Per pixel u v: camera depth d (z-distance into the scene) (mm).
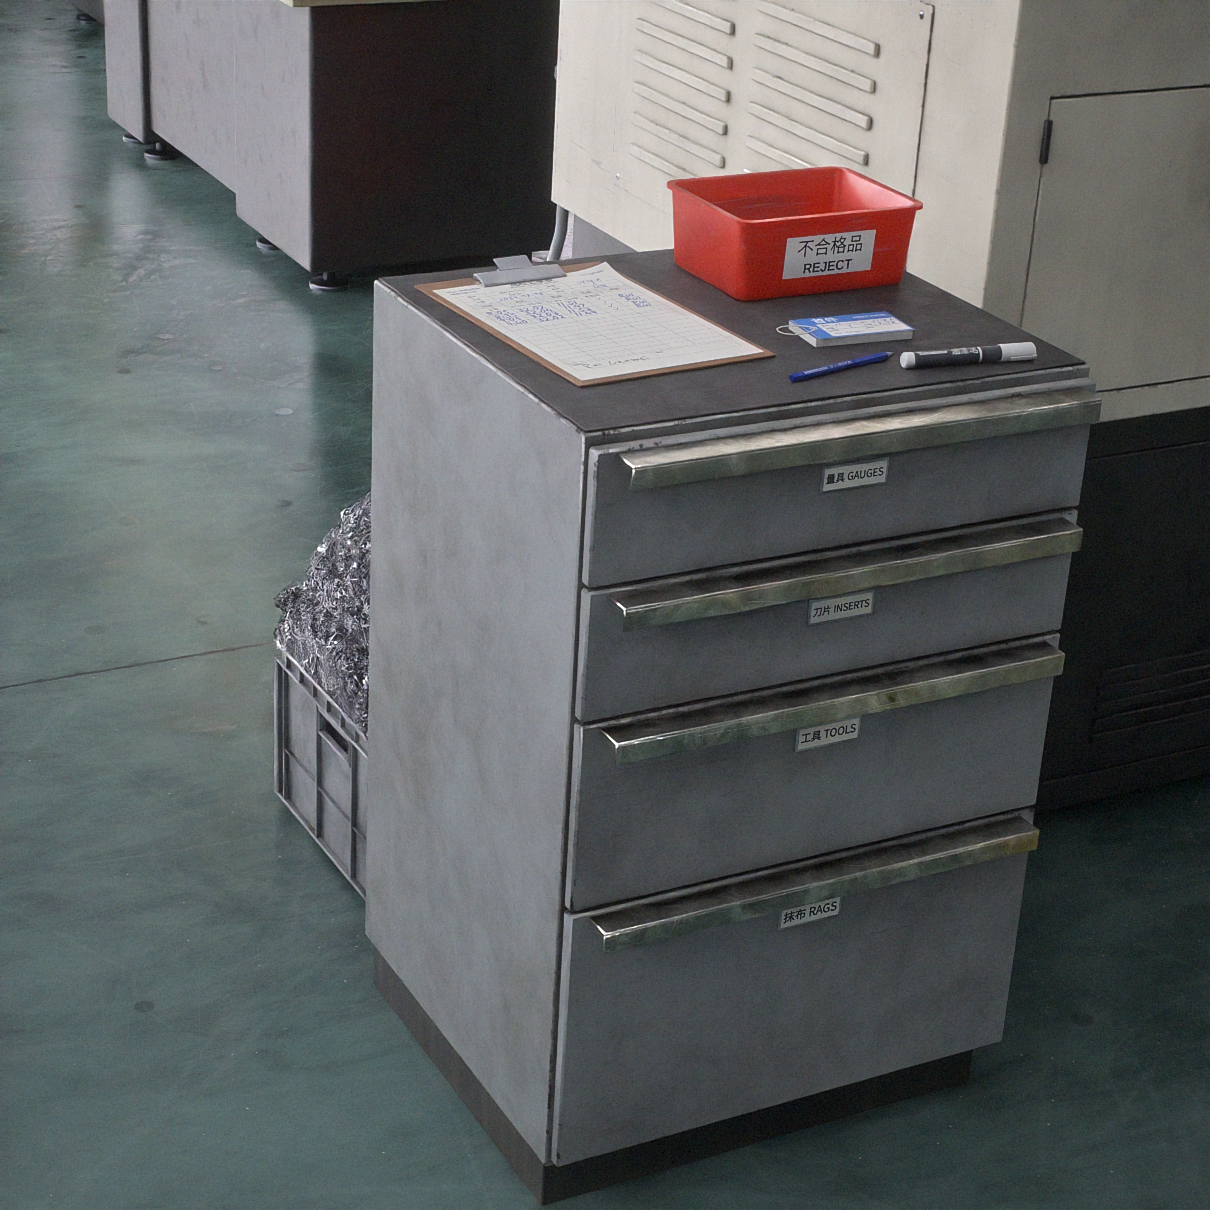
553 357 2357
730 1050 2563
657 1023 2498
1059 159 2850
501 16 5274
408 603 2625
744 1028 2560
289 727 3258
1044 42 2773
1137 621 3261
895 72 2962
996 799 2602
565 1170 2576
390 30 5167
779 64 3188
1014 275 2887
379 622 2710
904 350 2445
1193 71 2892
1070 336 2966
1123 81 2848
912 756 2518
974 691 2475
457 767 2574
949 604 2458
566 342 2400
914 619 2443
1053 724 3264
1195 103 2913
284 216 5387
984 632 2496
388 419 2595
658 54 3464
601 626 2263
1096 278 2949
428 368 2478
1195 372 3088
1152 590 3251
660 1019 2498
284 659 3233
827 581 2325
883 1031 2663
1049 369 2425
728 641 2342
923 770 2533
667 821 2396
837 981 2598
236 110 5554
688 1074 2548
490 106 5347
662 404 2265
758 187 2688
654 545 2254
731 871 2463
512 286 2555
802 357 2409
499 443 2353
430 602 2570
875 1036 2660
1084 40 2798
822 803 2485
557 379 2312
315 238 5275
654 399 2277
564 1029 2443
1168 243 2981
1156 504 3191
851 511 2349
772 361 2393
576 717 2314
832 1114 2737
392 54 5191
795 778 2453
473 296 2517
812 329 2459
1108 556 3188
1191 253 3005
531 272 2584
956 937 2658
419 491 2549
